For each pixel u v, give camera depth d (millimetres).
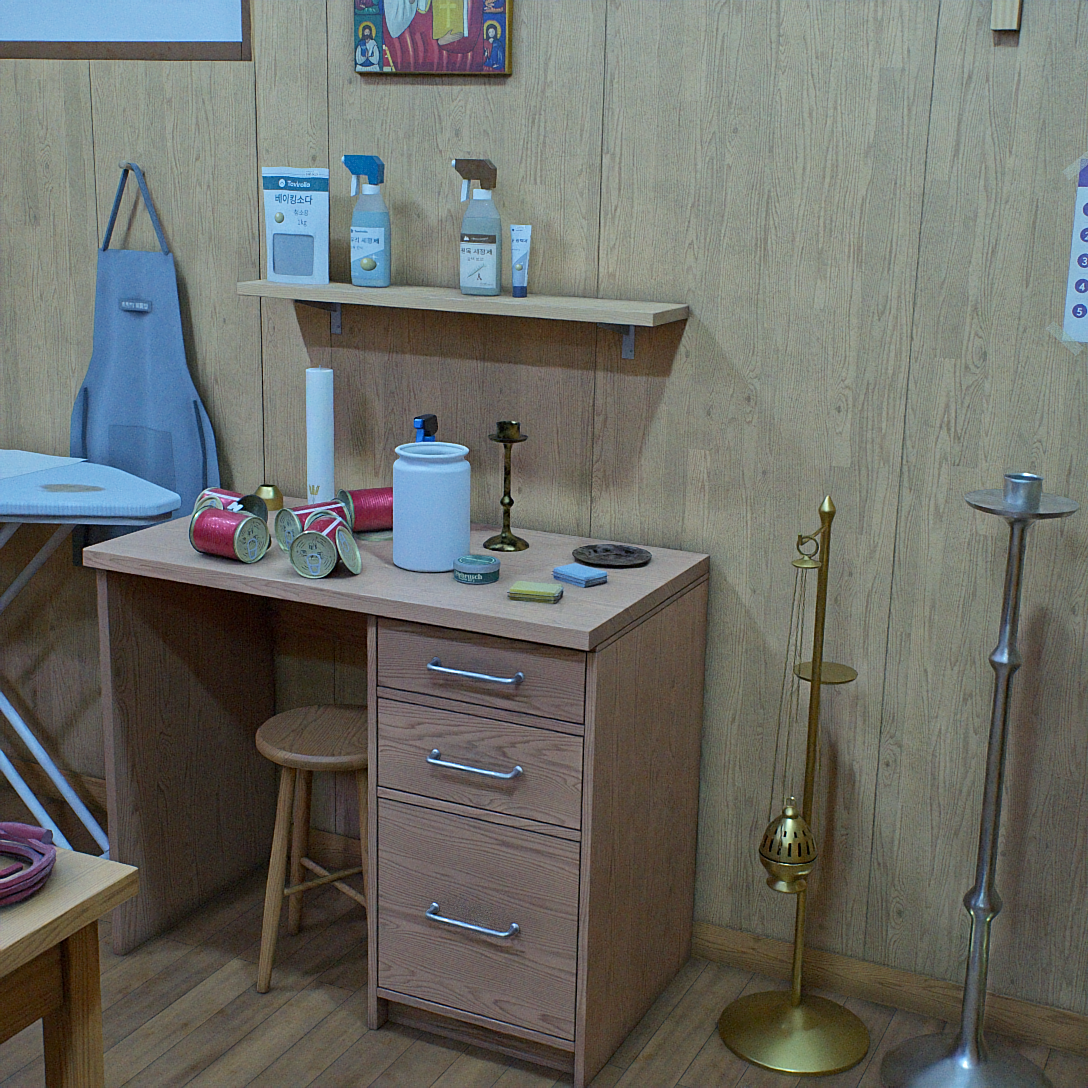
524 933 2779
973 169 2710
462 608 2664
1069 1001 2945
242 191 3357
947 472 2836
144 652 3153
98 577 3032
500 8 2996
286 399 3420
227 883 3514
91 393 3611
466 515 2890
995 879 2957
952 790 2957
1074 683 2818
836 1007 3055
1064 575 2786
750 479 3000
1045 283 2698
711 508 3046
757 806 3137
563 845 2706
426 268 3205
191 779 3346
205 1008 3033
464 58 3049
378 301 3061
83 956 1667
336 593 2757
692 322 2984
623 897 2855
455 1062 2874
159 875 3290
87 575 3771
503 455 3219
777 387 2939
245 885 3526
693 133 2908
